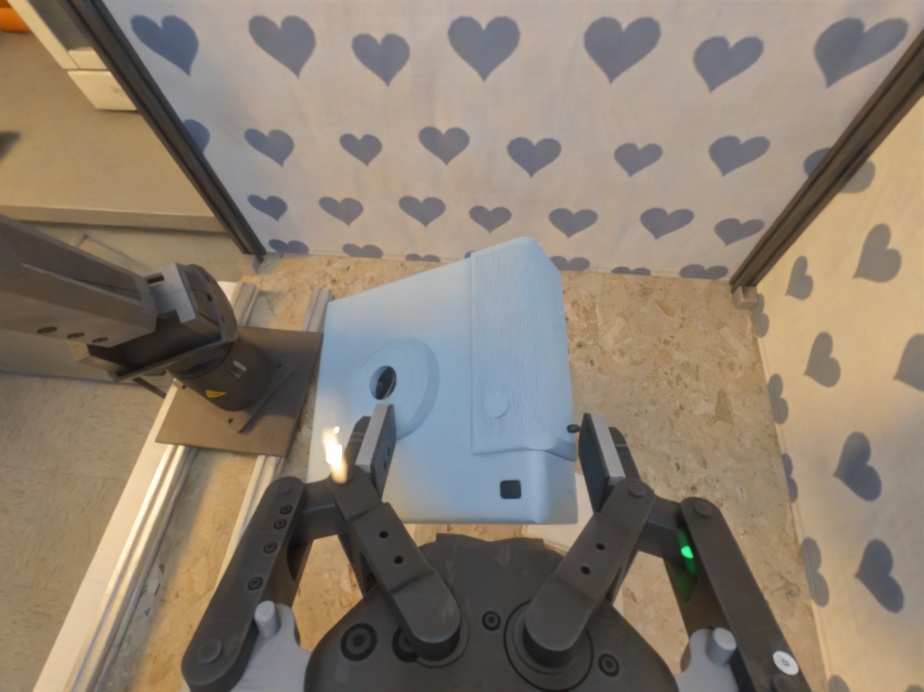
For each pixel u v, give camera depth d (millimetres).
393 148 427
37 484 1398
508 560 124
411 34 336
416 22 329
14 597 1252
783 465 432
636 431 456
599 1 303
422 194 474
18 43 887
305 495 146
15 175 701
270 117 414
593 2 304
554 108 373
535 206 469
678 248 497
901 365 312
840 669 343
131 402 1512
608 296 532
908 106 319
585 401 474
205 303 338
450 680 99
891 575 306
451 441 189
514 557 125
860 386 346
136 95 392
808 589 384
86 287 235
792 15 297
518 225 496
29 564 1290
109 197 666
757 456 438
